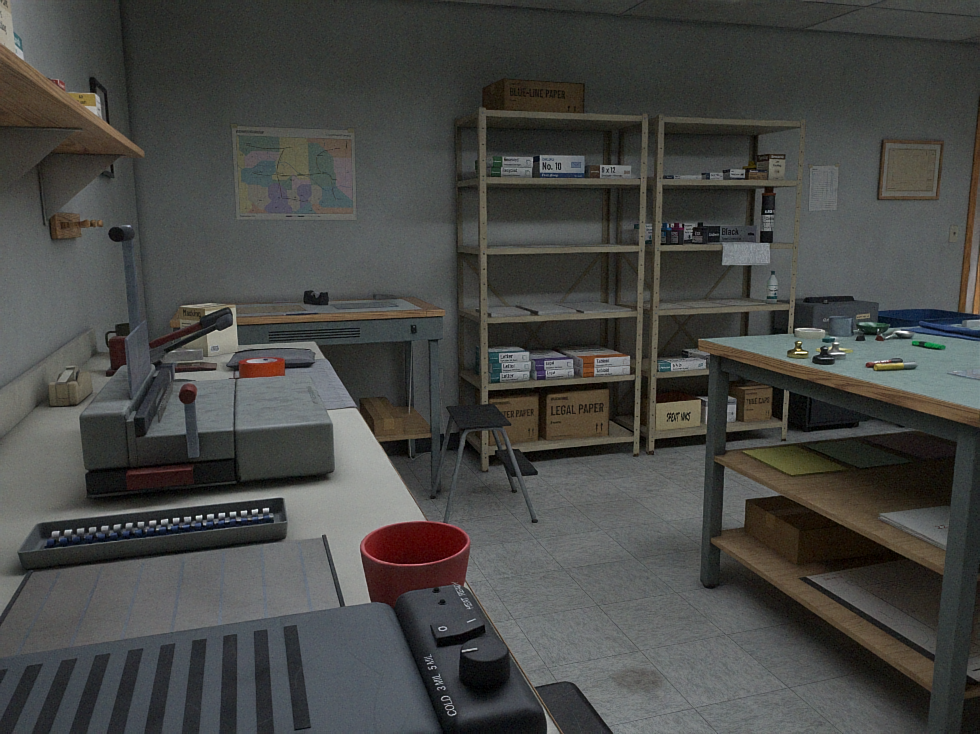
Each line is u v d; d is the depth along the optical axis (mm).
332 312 3602
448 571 730
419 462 4336
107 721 450
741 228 4692
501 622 2598
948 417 1760
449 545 804
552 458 4392
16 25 1876
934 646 2058
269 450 1216
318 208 4120
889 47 5000
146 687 483
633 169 4617
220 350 2449
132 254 1498
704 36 4609
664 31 4530
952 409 1749
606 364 4278
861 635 2118
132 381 1224
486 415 3514
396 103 4151
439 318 3685
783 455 2697
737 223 4887
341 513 1106
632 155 4601
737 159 4811
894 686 2226
